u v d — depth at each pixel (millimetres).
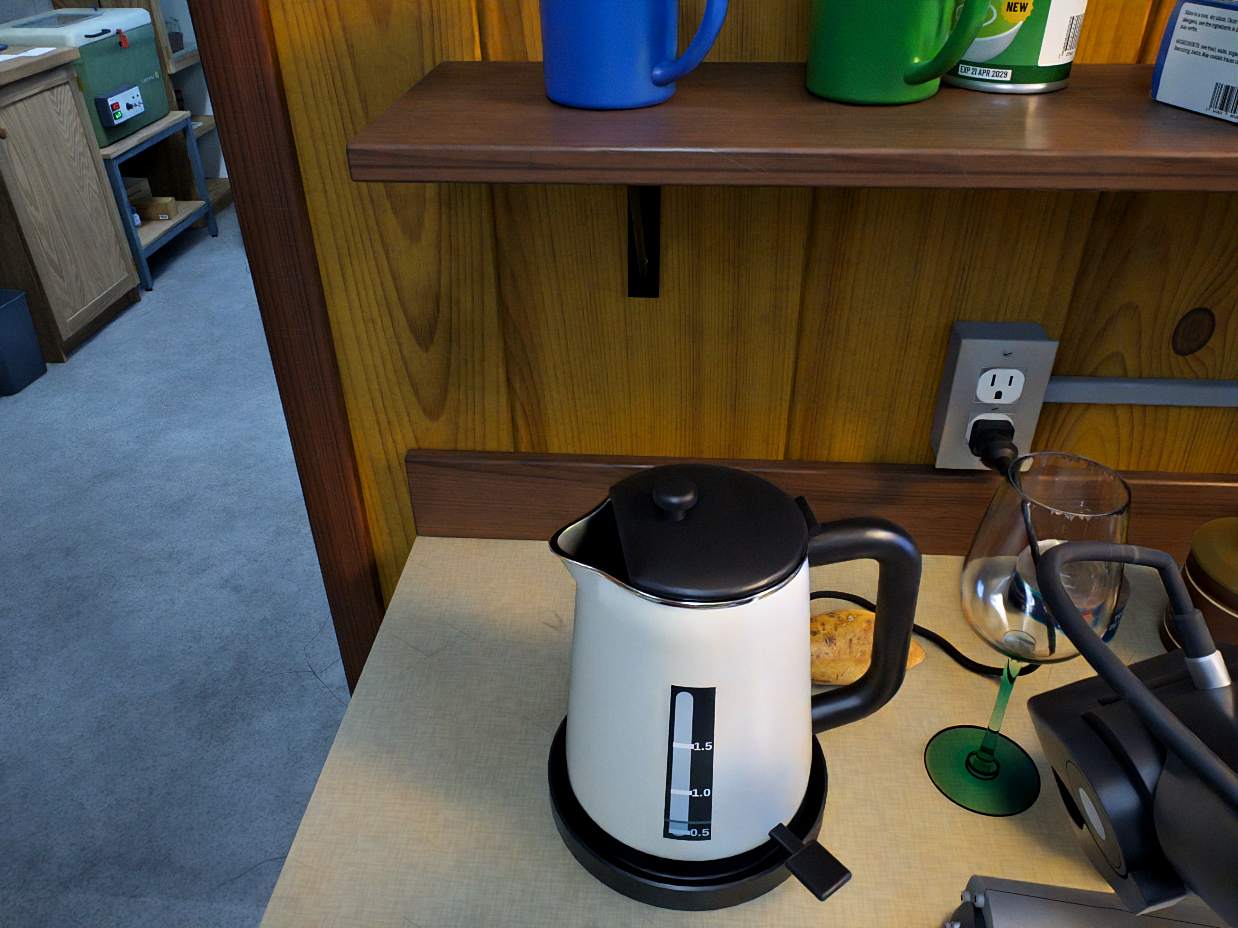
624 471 801
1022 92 545
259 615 2094
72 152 3105
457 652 734
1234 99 483
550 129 490
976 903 411
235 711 1863
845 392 769
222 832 1635
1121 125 486
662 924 549
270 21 643
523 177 474
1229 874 251
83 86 3254
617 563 586
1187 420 761
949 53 486
